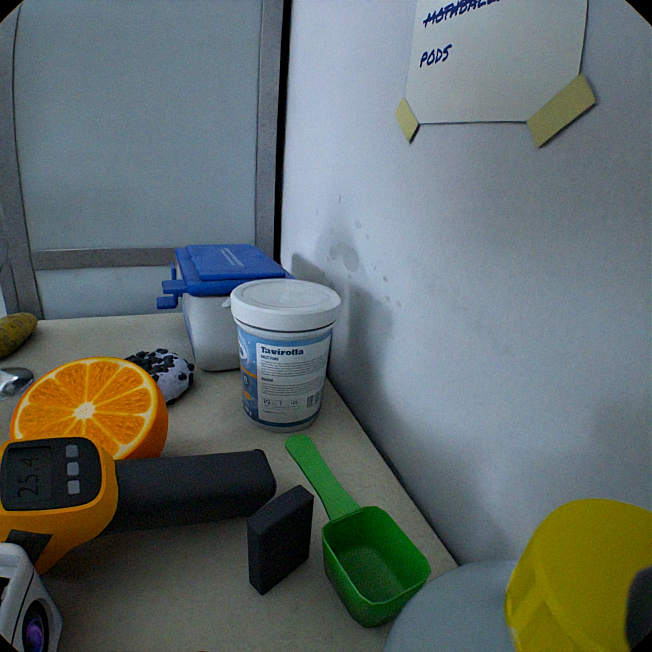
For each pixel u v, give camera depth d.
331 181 0.420
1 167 0.466
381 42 0.296
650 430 0.133
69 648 0.157
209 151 0.558
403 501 0.273
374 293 0.343
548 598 0.063
